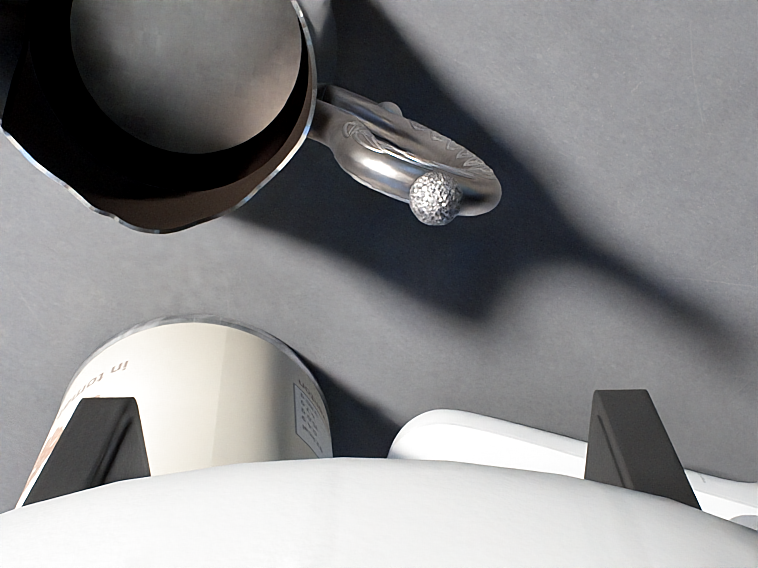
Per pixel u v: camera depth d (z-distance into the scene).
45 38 0.197
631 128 0.236
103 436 0.068
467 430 0.240
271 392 0.216
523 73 0.227
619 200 0.244
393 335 0.251
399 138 0.184
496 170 0.236
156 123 0.212
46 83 0.198
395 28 0.218
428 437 0.242
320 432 0.227
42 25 0.195
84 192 0.163
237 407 0.200
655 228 0.248
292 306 0.244
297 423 0.213
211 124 0.213
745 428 0.280
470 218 0.240
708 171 0.244
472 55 0.223
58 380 0.243
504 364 0.259
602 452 0.071
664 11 0.225
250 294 0.241
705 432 0.278
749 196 0.248
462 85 0.226
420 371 0.257
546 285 0.251
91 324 0.238
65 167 0.165
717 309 0.261
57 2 0.196
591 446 0.075
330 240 0.238
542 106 0.231
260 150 0.214
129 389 0.204
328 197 0.233
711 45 0.230
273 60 0.209
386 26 0.218
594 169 0.239
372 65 0.221
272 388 0.218
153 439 0.181
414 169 0.141
